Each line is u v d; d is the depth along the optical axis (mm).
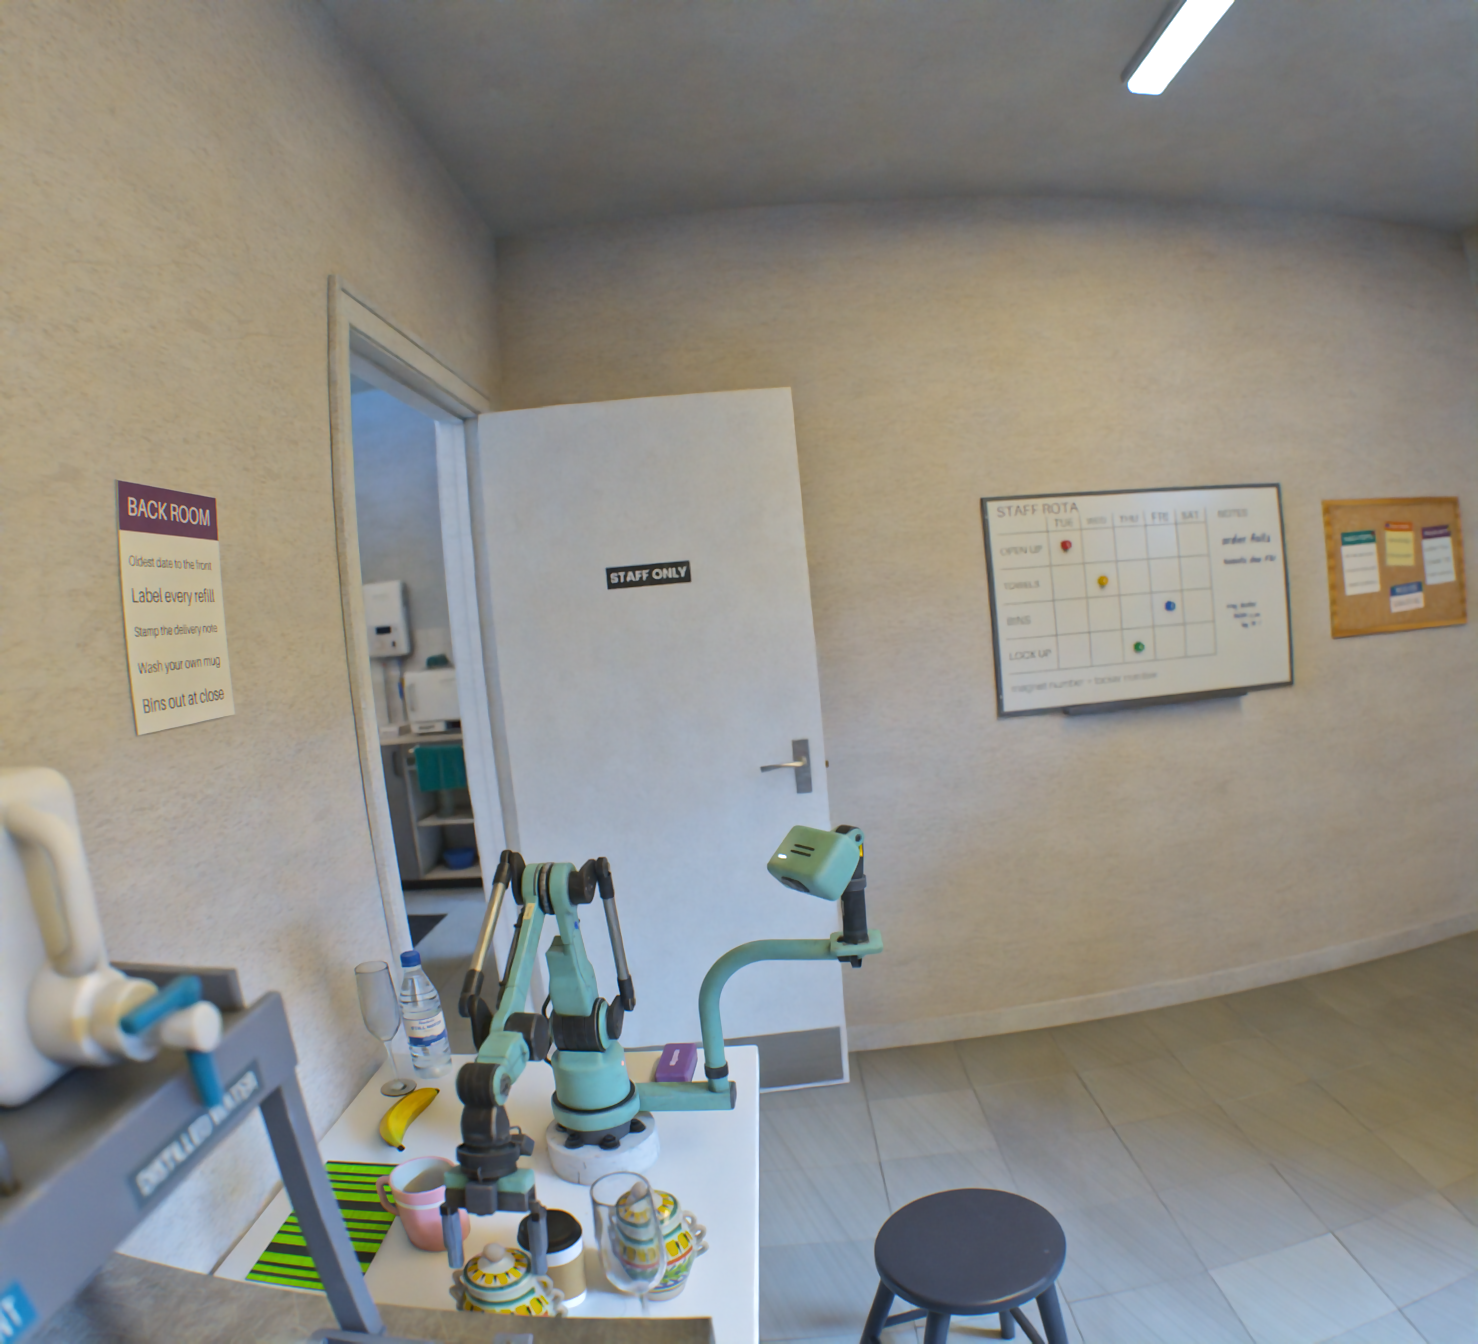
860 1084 2437
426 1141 1084
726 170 2254
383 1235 863
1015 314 2523
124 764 834
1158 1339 1255
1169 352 2524
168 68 857
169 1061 440
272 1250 810
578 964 1001
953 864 2619
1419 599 2547
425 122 1795
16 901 386
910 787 2606
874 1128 2191
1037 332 2526
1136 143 2116
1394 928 2626
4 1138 323
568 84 1734
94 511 808
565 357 2542
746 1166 1011
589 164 2135
